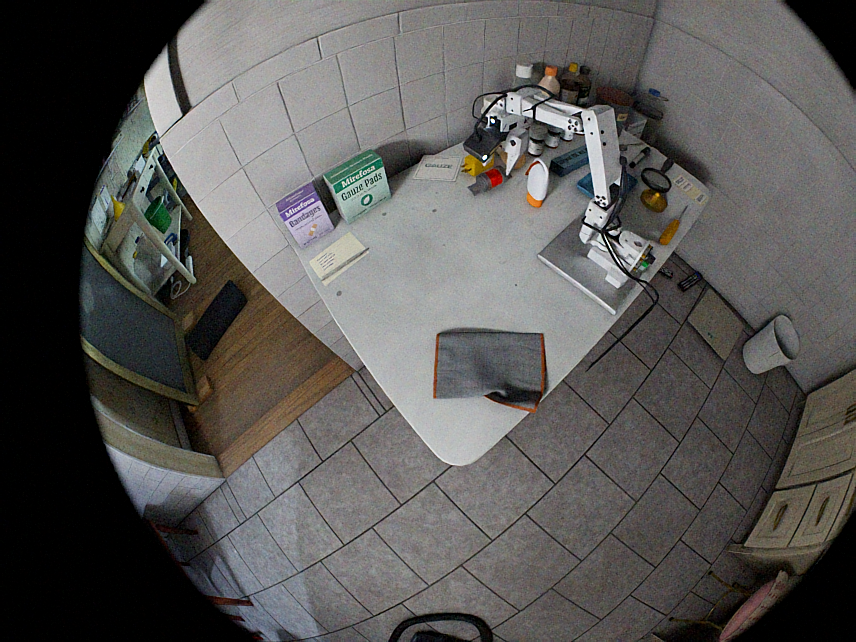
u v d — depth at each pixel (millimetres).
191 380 967
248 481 850
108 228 508
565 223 577
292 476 904
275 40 252
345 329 450
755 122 762
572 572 798
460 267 515
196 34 112
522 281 507
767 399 1124
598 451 1039
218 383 1036
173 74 133
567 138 714
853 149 381
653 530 868
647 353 1242
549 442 1055
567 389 1157
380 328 454
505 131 460
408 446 1022
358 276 497
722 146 964
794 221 848
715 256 1325
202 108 231
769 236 1003
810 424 840
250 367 1099
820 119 475
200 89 207
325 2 255
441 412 400
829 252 735
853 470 321
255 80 277
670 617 609
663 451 1033
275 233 512
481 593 751
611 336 1275
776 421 1060
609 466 1010
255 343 1157
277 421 1000
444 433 386
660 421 1095
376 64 416
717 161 1029
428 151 673
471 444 381
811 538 305
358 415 1061
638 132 981
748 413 1095
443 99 585
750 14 406
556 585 770
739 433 1050
